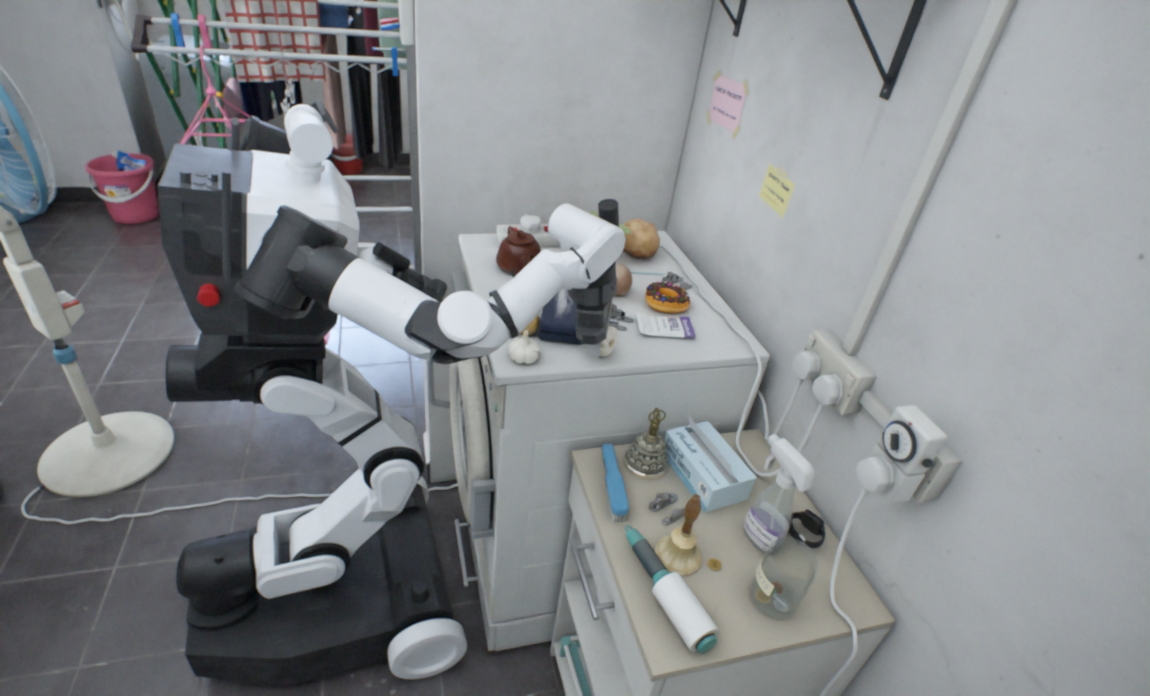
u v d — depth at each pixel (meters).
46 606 1.690
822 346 1.126
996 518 0.852
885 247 0.994
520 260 1.420
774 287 1.323
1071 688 0.767
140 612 1.705
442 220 1.628
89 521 1.920
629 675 1.037
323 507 1.594
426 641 1.539
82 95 3.362
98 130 3.478
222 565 1.478
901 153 0.969
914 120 0.940
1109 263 0.695
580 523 1.272
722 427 1.388
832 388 1.072
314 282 0.891
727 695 1.028
